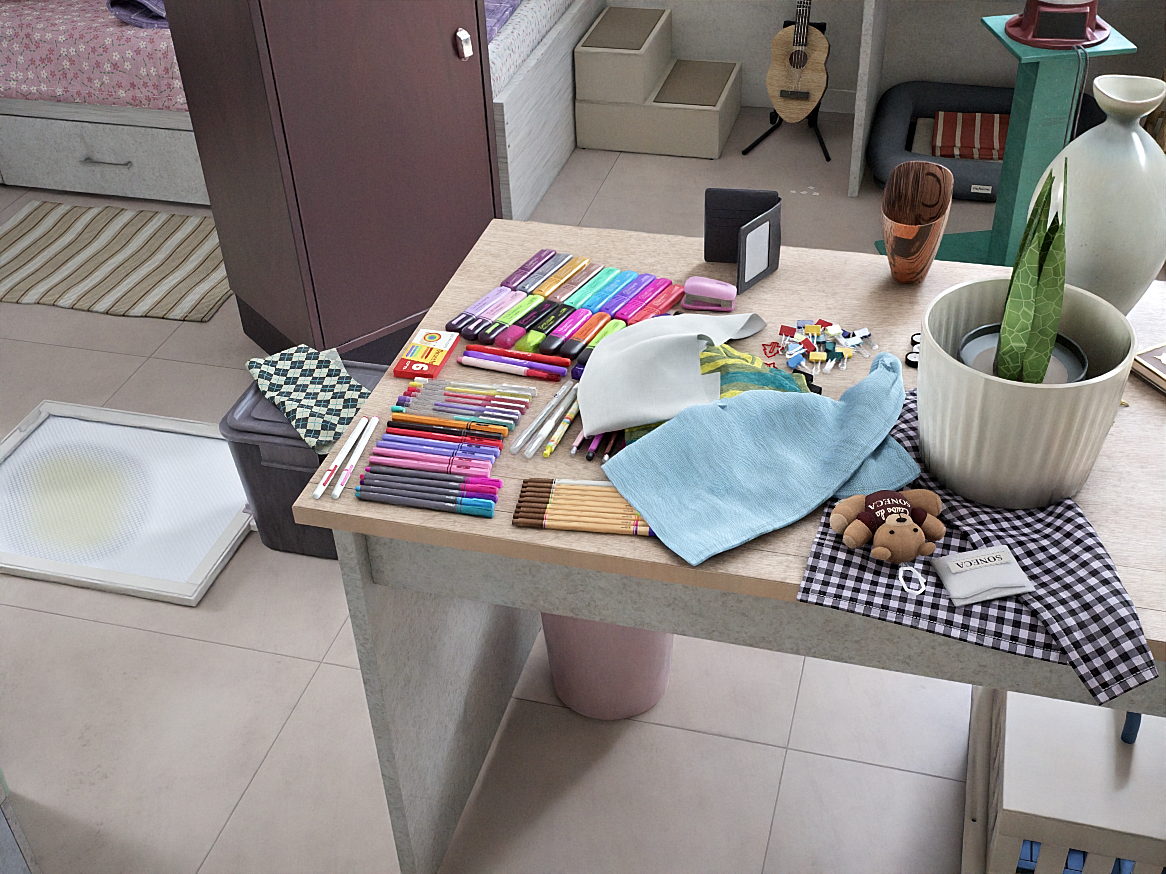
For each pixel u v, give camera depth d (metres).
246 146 2.674
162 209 3.715
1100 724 1.742
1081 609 1.266
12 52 3.575
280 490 2.425
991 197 3.516
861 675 2.227
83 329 3.218
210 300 3.290
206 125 2.807
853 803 2.021
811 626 1.414
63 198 3.794
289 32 2.466
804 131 3.955
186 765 2.133
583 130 3.883
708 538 1.357
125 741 2.179
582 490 1.447
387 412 1.589
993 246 3.158
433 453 1.510
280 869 1.970
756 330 1.686
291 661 2.306
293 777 2.105
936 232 1.709
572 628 2.046
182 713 2.222
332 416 2.370
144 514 2.634
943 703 2.171
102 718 2.221
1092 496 1.413
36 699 2.261
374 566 1.545
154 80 3.492
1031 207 1.629
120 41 3.478
